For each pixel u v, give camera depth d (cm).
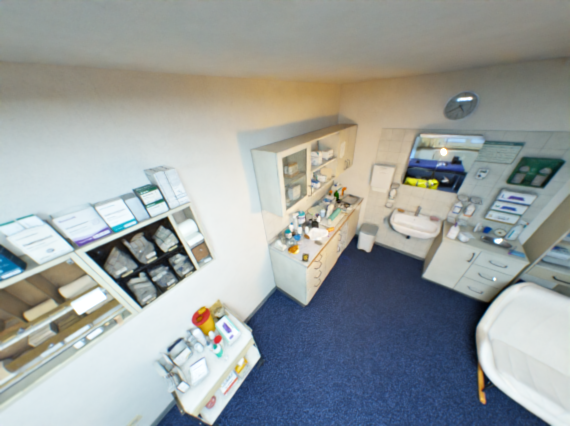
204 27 44.3
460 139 189.2
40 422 96.2
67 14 35.2
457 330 207.0
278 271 233.4
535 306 156.3
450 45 79.0
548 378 143.2
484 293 219.1
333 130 217.9
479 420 150.5
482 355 150.5
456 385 168.7
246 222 176.3
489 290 214.2
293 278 217.5
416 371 178.6
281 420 156.3
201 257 127.3
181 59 71.5
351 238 332.6
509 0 41.9
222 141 131.4
